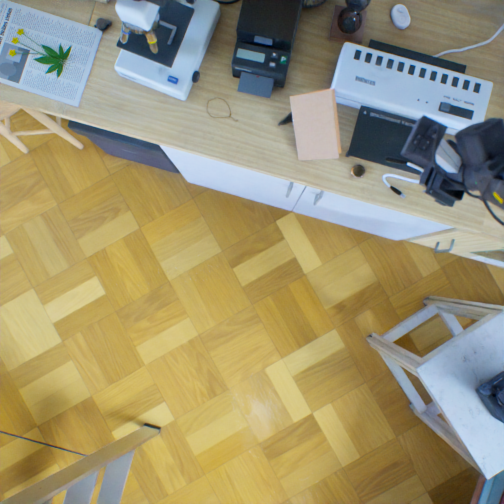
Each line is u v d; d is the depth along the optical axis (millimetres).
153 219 1864
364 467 1830
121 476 1638
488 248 1415
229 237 1862
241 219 1864
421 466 1830
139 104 1111
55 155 1874
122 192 1868
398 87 1039
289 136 1108
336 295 1853
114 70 1114
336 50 1115
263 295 1853
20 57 1114
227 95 1112
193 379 1842
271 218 1864
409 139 756
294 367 1844
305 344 1847
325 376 1842
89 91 1112
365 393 1840
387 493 1826
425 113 1038
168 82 1062
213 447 1833
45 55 1114
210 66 1114
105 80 1113
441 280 1855
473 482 1827
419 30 1116
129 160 1873
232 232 1862
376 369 1843
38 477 1830
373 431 1835
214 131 1109
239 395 1840
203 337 1848
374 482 1828
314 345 1846
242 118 1110
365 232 1862
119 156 1845
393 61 1040
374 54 1041
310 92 1044
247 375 1843
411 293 1853
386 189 1103
